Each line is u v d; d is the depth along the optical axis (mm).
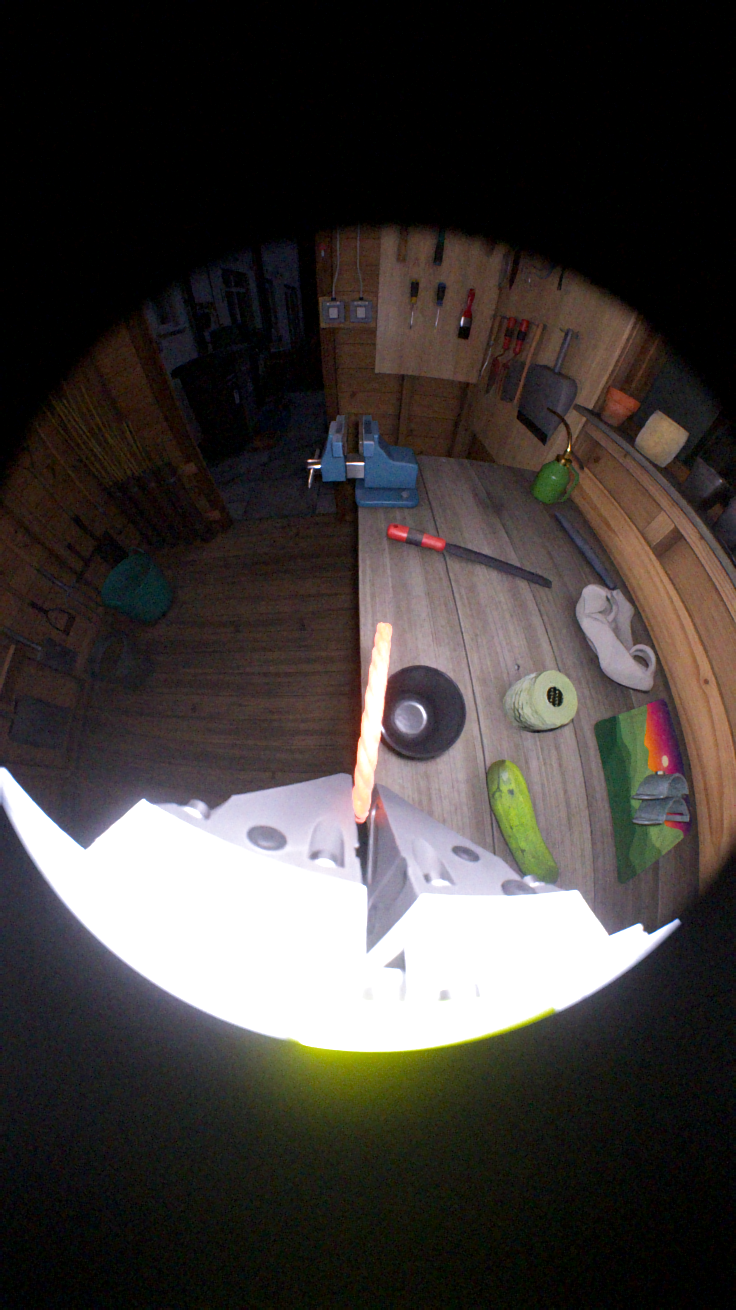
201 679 1166
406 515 451
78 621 1033
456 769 268
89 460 880
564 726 292
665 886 173
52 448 594
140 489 1127
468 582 387
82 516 979
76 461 828
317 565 1520
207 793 933
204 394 1554
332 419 1069
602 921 168
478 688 312
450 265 431
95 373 519
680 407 800
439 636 342
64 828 657
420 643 336
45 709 699
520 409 626
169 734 1028
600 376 336
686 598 330
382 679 95
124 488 1052
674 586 312
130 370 610
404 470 427
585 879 201
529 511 492
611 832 226
